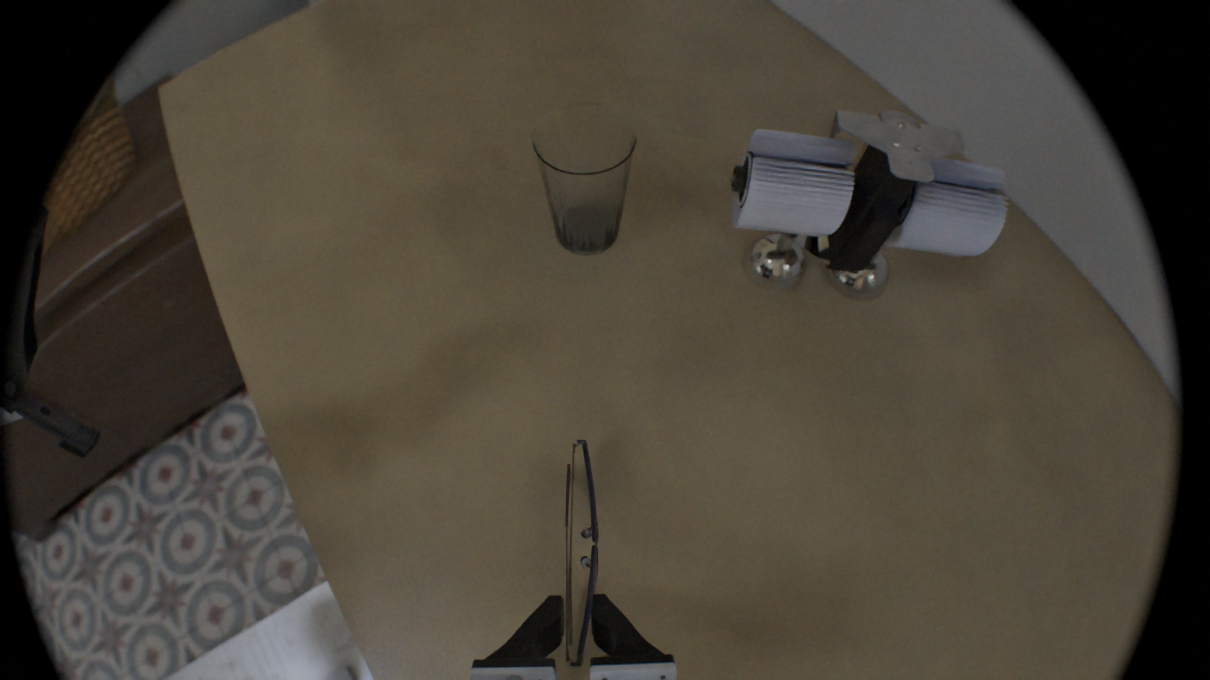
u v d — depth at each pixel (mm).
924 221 330
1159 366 410
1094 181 391
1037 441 393
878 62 527
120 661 1036
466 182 492
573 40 568
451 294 447
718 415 405
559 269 454
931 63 475
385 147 512
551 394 413
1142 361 418
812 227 349
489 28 581
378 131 521
